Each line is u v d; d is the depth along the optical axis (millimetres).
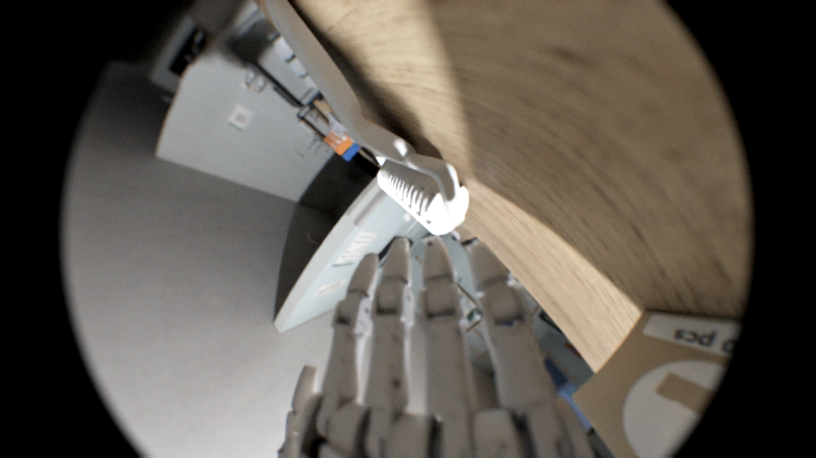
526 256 98
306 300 778
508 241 110
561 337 1504
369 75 53
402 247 76
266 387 416
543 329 2089
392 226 996
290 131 1552
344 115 66
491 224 115
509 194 63
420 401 1025
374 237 903
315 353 876
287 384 523
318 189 2821
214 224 792
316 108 1575
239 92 698
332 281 894
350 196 3628
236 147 1074
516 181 52
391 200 723
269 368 522
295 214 2246
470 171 77
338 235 677
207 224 719
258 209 1499
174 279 316
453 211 90
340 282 1022
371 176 3530
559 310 103
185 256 440
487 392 1687
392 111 77
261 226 1382
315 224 2597
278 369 561
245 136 1088
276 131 1388
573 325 89
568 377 1015
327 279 812
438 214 99
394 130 103
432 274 54
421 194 101
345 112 64
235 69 506
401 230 1212
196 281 449
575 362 1072
